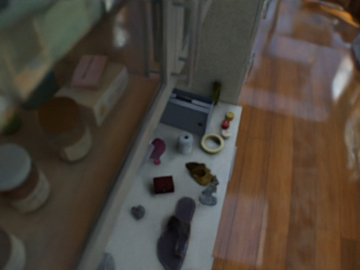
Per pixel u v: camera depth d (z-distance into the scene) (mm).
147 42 550
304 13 3833
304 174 2124
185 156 1182
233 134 1265
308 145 2307
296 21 3656
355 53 3182
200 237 966
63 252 381
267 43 3254
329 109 2592
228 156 1189
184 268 895
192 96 1190
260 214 1910
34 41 234
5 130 494
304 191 2030
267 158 2212
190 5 438
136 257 913
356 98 2714
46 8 273
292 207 1946
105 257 785
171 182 1046
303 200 1982
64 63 653
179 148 1165
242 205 1952
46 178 457
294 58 3090
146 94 592
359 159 2226
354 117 2539
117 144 508
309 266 1676
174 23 495
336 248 1748
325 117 2522
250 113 2516
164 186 1034
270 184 2064
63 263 371
